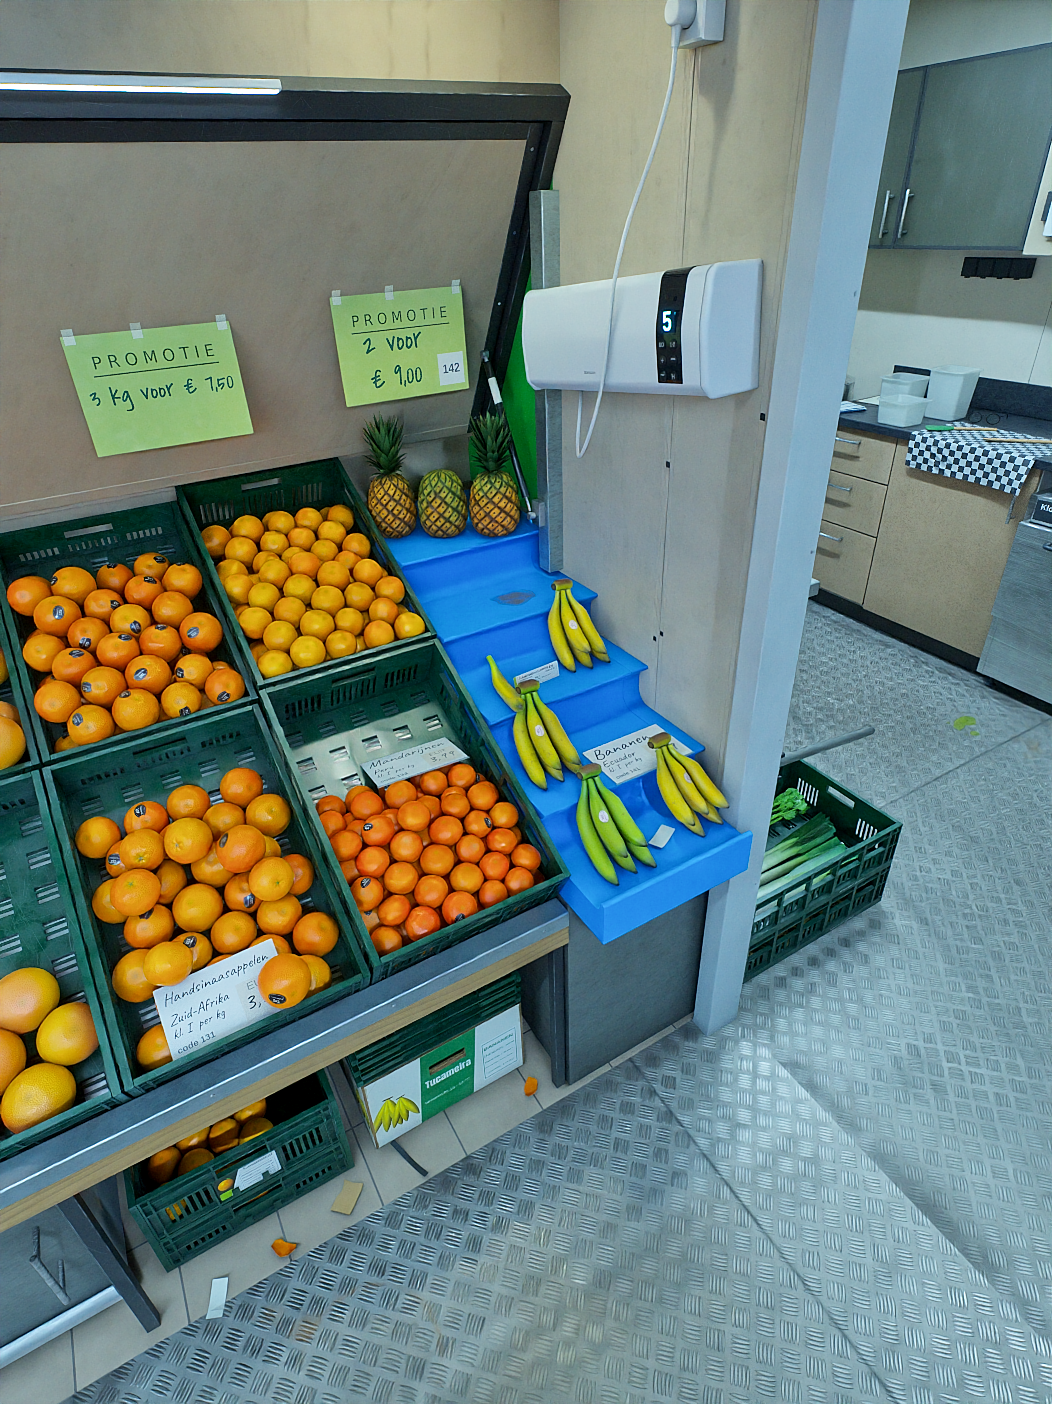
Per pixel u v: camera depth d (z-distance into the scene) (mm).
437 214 1533
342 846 1438
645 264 1404
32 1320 1421
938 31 3235
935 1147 1714
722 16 1109
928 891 2340
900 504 3392
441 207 1525
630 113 1328
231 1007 1295
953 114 2967
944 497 3210
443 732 1759
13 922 1372
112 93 1124
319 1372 1424
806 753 1794
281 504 1995
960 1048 1909
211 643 1639
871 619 3775
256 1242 1610
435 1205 1656
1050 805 2642
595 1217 1624
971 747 2934
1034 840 2504
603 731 1744
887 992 2051
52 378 1445
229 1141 1622
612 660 1803
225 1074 1269
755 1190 1655
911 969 2108
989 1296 1479
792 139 1085
